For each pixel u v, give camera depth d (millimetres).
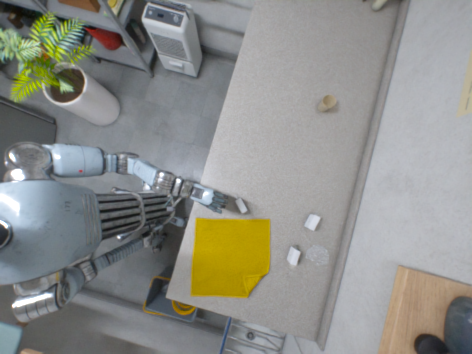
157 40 1375
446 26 591
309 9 834
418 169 547
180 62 1560
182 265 766
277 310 755
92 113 1500
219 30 1490
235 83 813
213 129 1719
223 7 1296
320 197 783
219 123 802
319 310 755
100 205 763
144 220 1050
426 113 573
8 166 514
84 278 707
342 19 832
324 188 786
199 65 1700
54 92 1372
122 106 1732
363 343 561
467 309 273
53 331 1187
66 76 1380
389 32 828
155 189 529
